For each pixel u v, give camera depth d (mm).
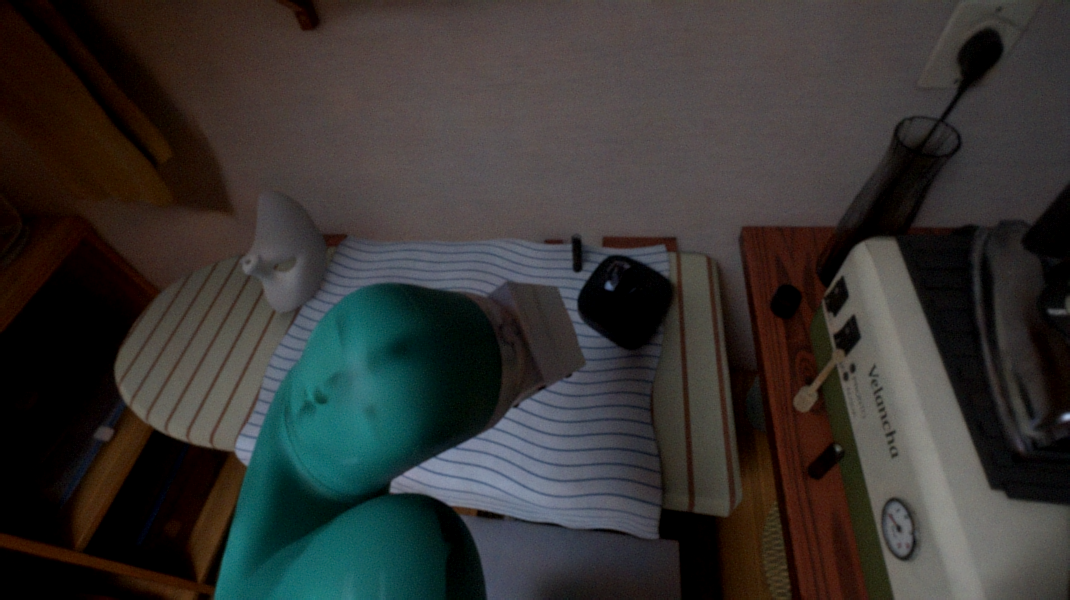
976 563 331
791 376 586
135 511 1279
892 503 404
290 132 743
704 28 530
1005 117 549
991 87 527
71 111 643
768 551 839
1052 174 591
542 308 301
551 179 728
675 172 681
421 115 679
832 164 631
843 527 489
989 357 385
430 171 756
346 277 791
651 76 581
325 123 719
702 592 1153
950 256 460
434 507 155
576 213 773
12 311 897
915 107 557
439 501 162
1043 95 525
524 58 591
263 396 683
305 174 808
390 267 787
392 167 763
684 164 669
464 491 573
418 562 137
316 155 771
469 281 742
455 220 833
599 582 601
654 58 564
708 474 529
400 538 139
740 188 683
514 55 590
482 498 576
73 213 1012
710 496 516
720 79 570
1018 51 497
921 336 425
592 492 534
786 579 810
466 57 602
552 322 308
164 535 1354
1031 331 357
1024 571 324
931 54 510
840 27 507
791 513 503
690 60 559
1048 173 591
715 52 548
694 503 518
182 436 676
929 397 396
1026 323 363
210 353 748
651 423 570
